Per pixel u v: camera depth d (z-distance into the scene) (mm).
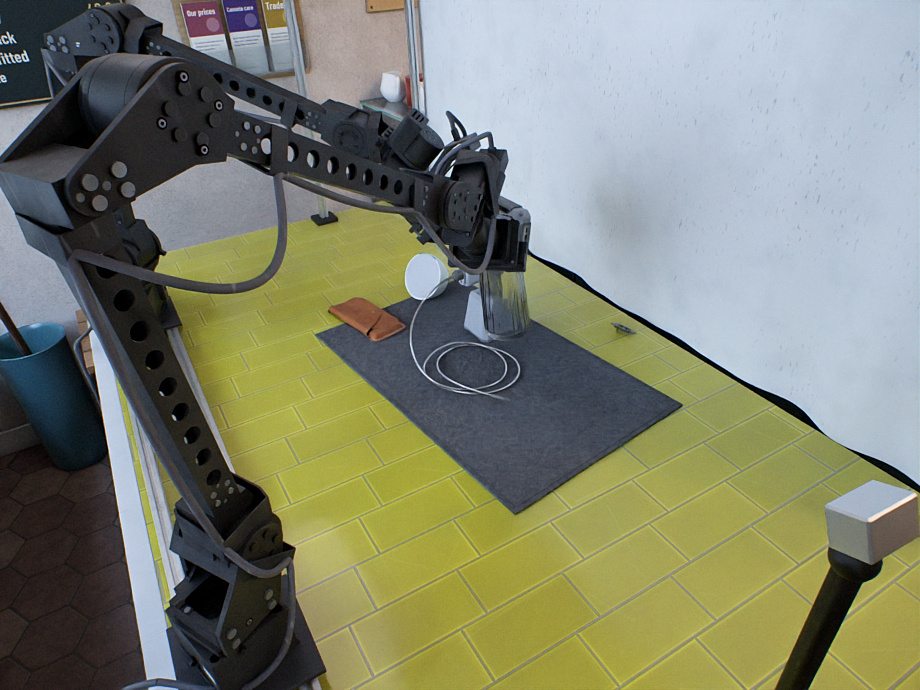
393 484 910
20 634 1603
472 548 811
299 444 990
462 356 1167
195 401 516
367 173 674
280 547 626
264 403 1080
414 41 1670
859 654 676
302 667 661
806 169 867
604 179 1235
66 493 2010
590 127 1239
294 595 635
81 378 2019
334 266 1513
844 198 842
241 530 576
